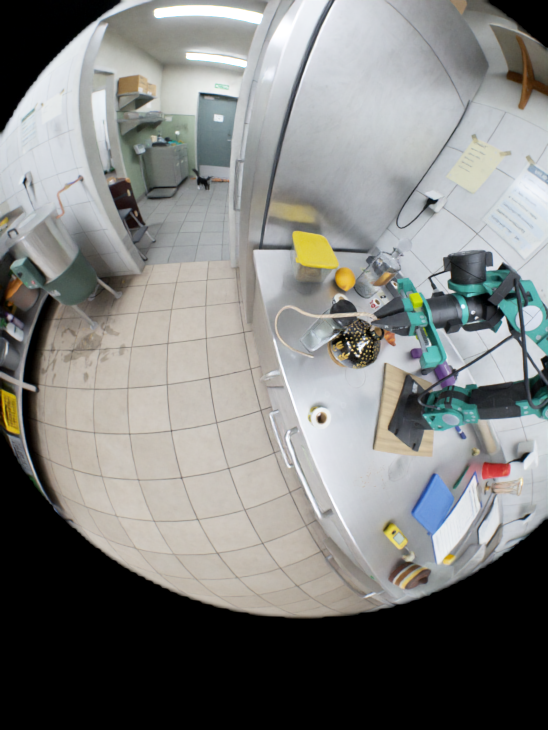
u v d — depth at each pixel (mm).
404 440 225
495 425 233
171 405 616
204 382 790
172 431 521
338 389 298
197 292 1186
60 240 273
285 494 468
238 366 942
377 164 399
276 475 545
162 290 1059
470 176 335
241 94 456
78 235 495
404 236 651
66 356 360
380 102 235
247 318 988
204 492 348
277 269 486
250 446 631
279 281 455
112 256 786
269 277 452
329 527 186
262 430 719
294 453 241
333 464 187
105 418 344
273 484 501
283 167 338
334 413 259
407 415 258
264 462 586
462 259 151
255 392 867
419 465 192
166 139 1814
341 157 356
